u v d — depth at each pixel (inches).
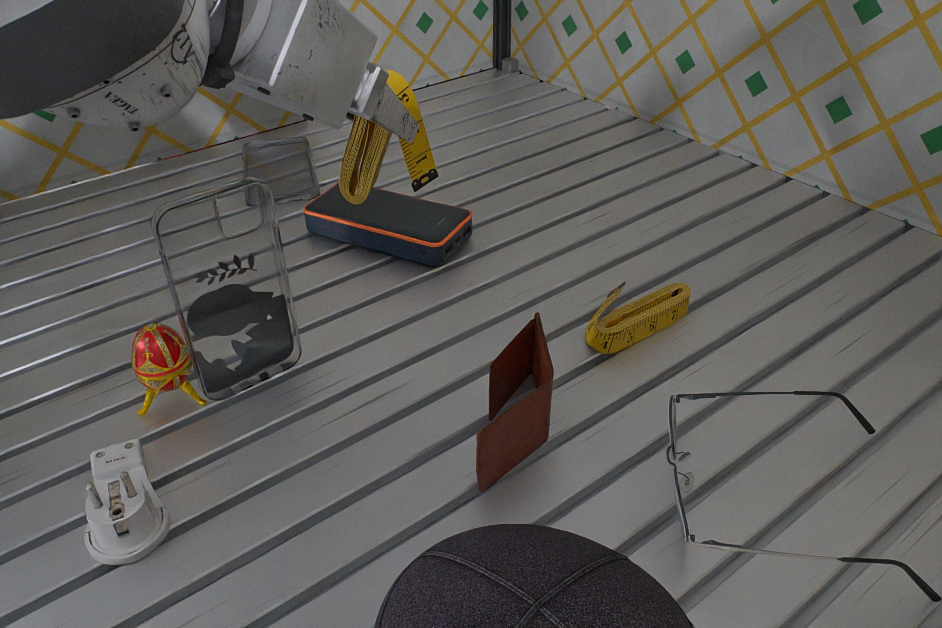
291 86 14.02
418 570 16.89
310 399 22.43
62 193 33.36
